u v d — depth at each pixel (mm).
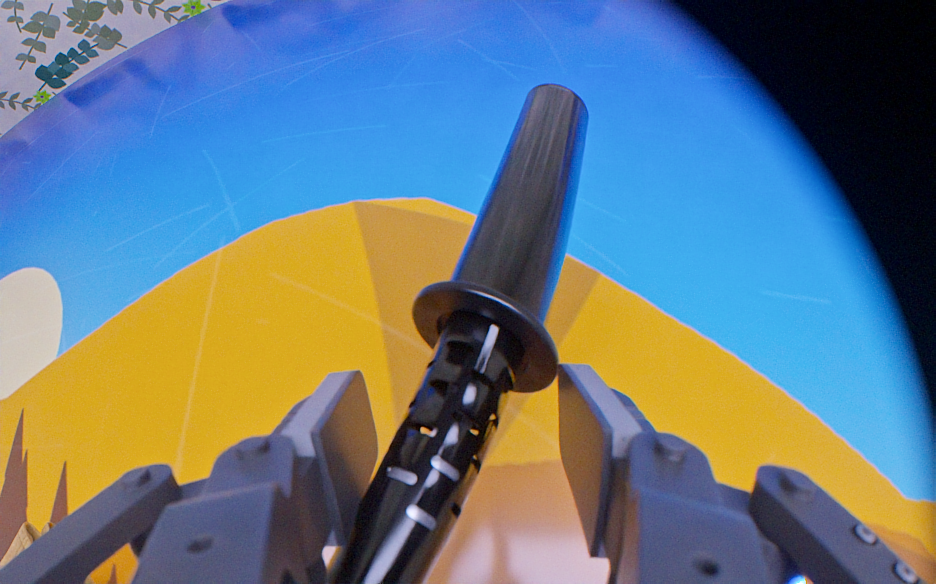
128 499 68
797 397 74
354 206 204
